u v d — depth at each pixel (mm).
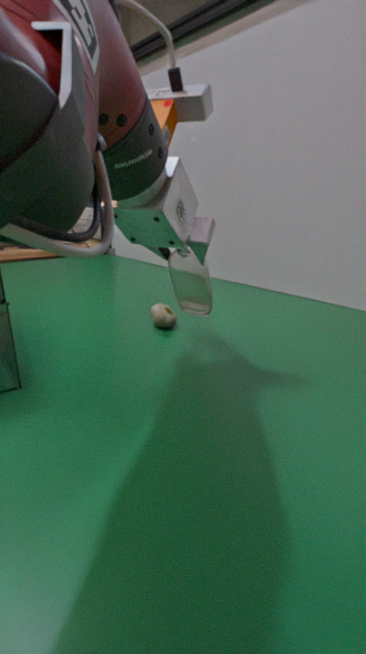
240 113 805
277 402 372
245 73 774
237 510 242
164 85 968
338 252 704
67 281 918
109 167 261
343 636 174
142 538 221
